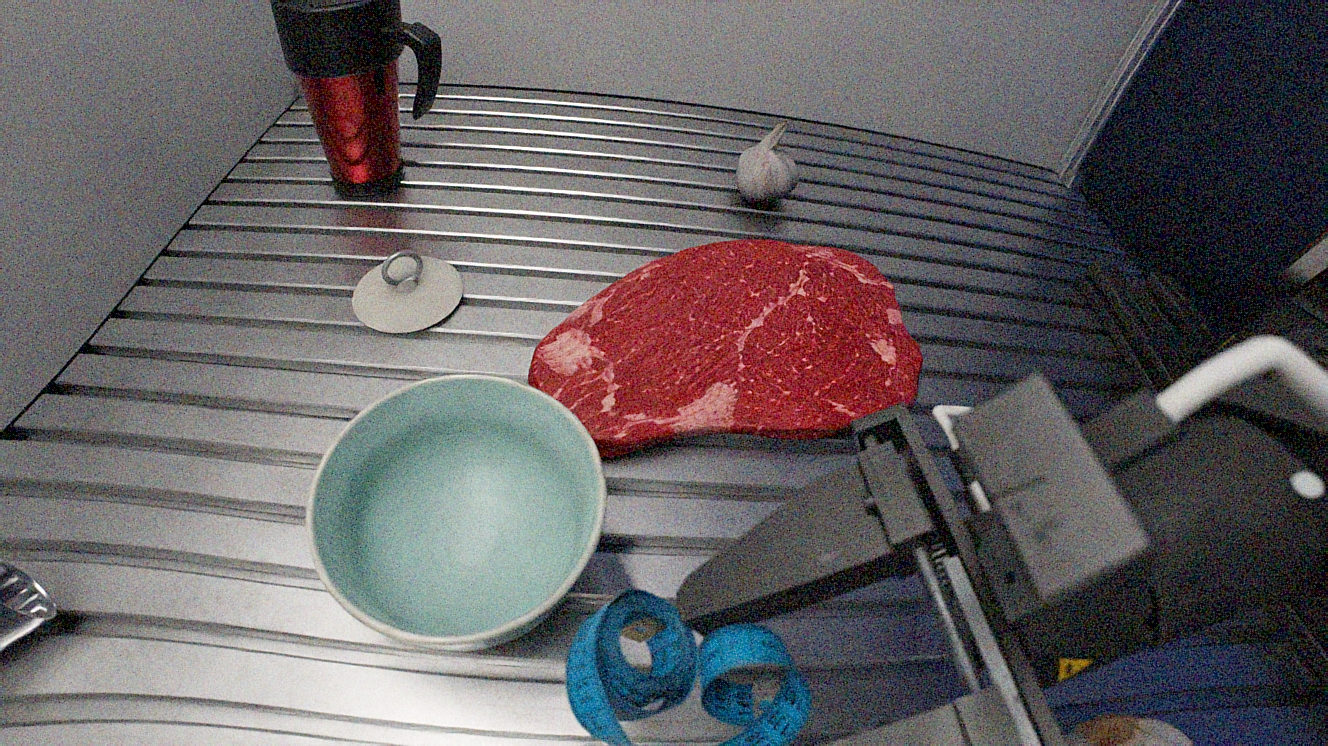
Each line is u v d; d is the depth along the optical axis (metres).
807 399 0.359
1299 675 0.295
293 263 0.397
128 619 0.236
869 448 0.197
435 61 0.382
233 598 0.248
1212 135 1.591
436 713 0.235
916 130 0.656
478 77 0.597
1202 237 1.915
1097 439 0.114
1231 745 0.264
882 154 0.623
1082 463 0.100
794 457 0.352
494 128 0.547
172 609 0.238
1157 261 2.005
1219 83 1.460
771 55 0.590
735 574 0.194
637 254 0.461
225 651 0.232
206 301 0.362
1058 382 0.435
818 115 0.644
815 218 0.519
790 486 0.339
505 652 0.258
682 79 0.610
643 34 0.571
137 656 0.223
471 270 0.425
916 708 0.264
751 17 0.559
